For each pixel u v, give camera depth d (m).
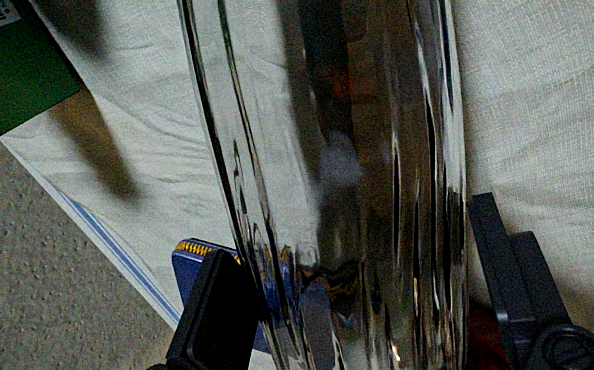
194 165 0.206
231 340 0.129
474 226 0.103
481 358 0.209
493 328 0.207
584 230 0.167
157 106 0.188
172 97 0.181
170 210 0.236
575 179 0.154
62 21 0.171
